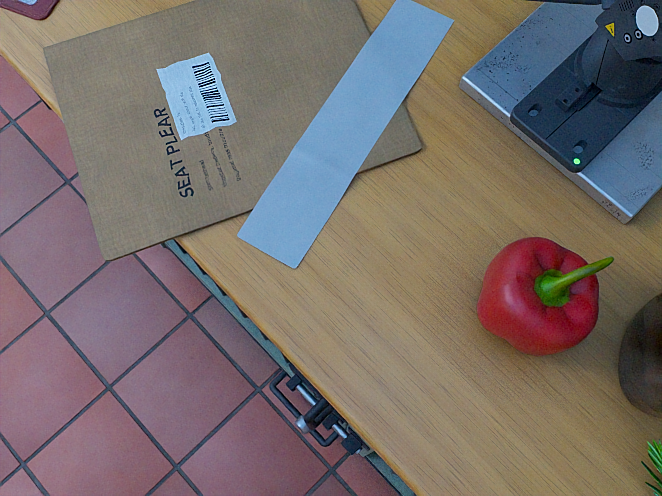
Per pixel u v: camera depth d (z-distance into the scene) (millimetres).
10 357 1272
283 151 558
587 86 541
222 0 609
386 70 583
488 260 530
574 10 585
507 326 455
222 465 1204
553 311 450
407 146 559
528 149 561
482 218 542
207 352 1271
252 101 574
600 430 487
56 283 1319
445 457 482
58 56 591
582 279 461
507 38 577
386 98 574
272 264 531
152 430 1225
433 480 477
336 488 1190
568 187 550
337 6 606
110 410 1238
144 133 565
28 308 1303
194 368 1261
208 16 604
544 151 550
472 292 521
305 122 567
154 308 1301
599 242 534
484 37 598
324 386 500
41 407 1241
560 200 546
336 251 534
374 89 577
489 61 569
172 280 1318
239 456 1209
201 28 599
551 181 552
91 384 1254
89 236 1351
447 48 595
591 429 487
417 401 495
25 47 600
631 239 534
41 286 1317
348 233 539
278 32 597
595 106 543
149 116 571
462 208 545
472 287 523
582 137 534
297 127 566
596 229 537
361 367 503
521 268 455
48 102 586
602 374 500
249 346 1274
